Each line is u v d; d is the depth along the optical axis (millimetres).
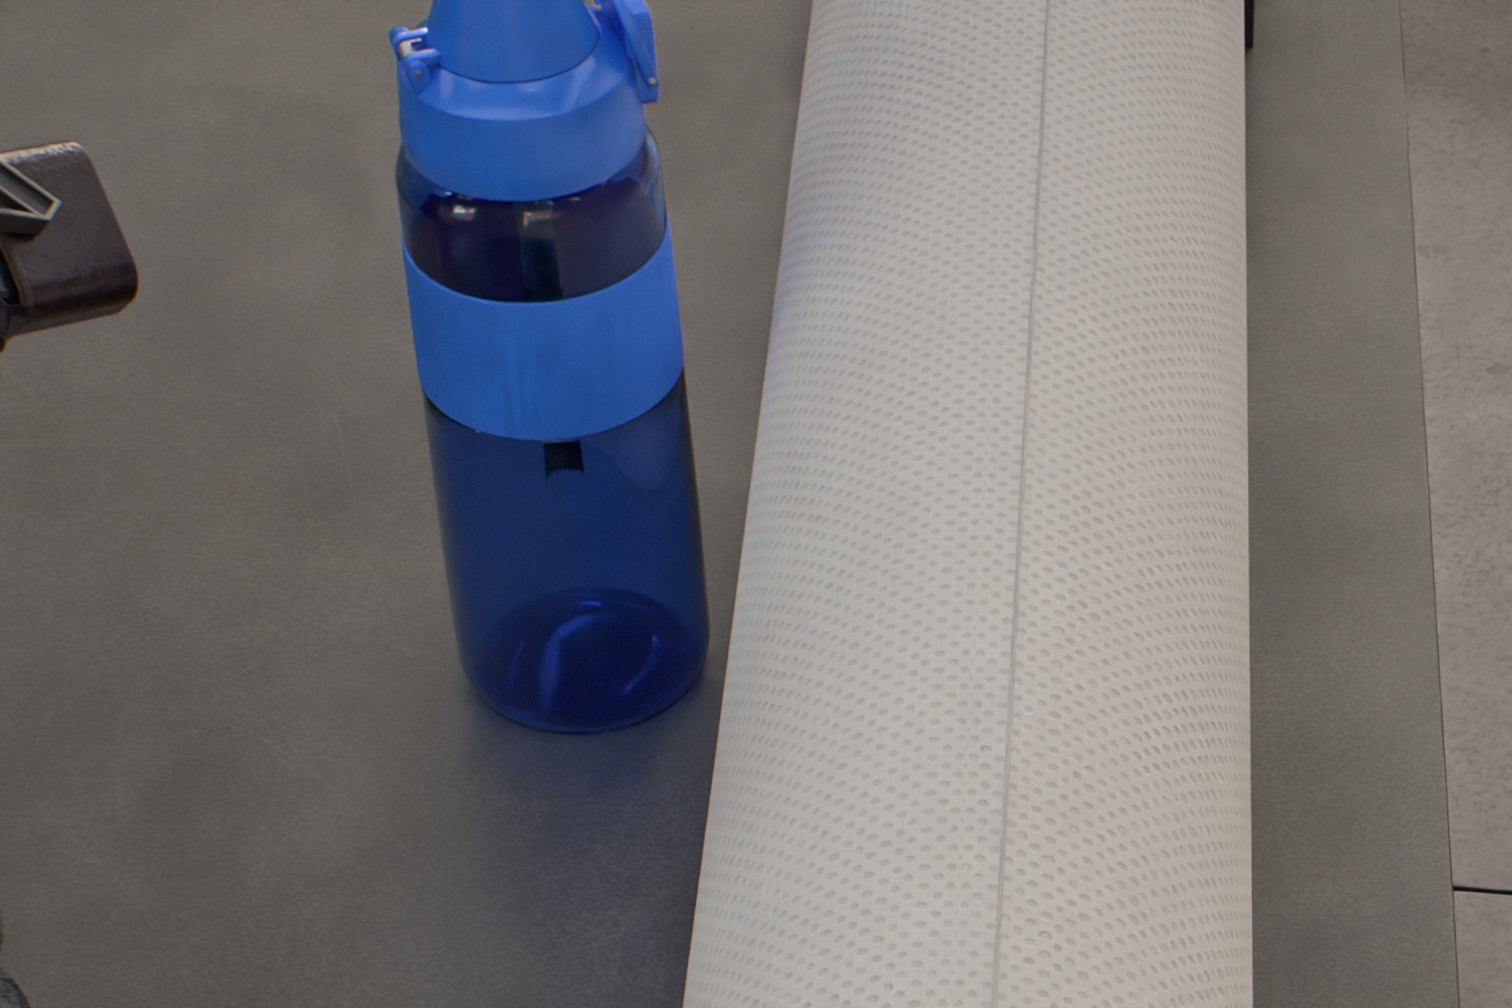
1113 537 1052
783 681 1024
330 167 1437
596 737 1231
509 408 1142
